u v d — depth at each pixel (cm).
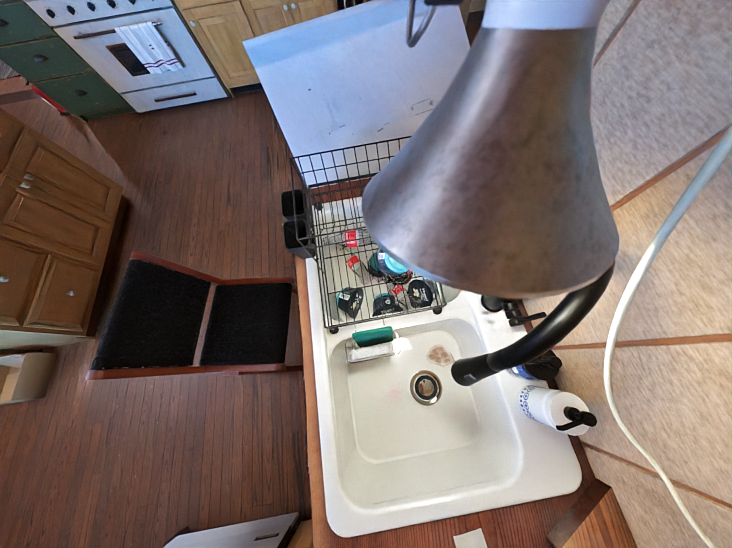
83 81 212.5
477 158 10.2
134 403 148.8
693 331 31.0
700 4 25.4
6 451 143.3
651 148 31.7
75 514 130.4
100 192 177.5
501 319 63.5
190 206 201.3
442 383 77.7
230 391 148.2
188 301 106.6
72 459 139.9
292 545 99.9
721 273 27.5
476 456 64.5
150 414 146.1
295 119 95.9
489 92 9.7
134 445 140.6
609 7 33.4
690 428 33.2
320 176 100.4
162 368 94.6
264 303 117.8
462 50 102.7
